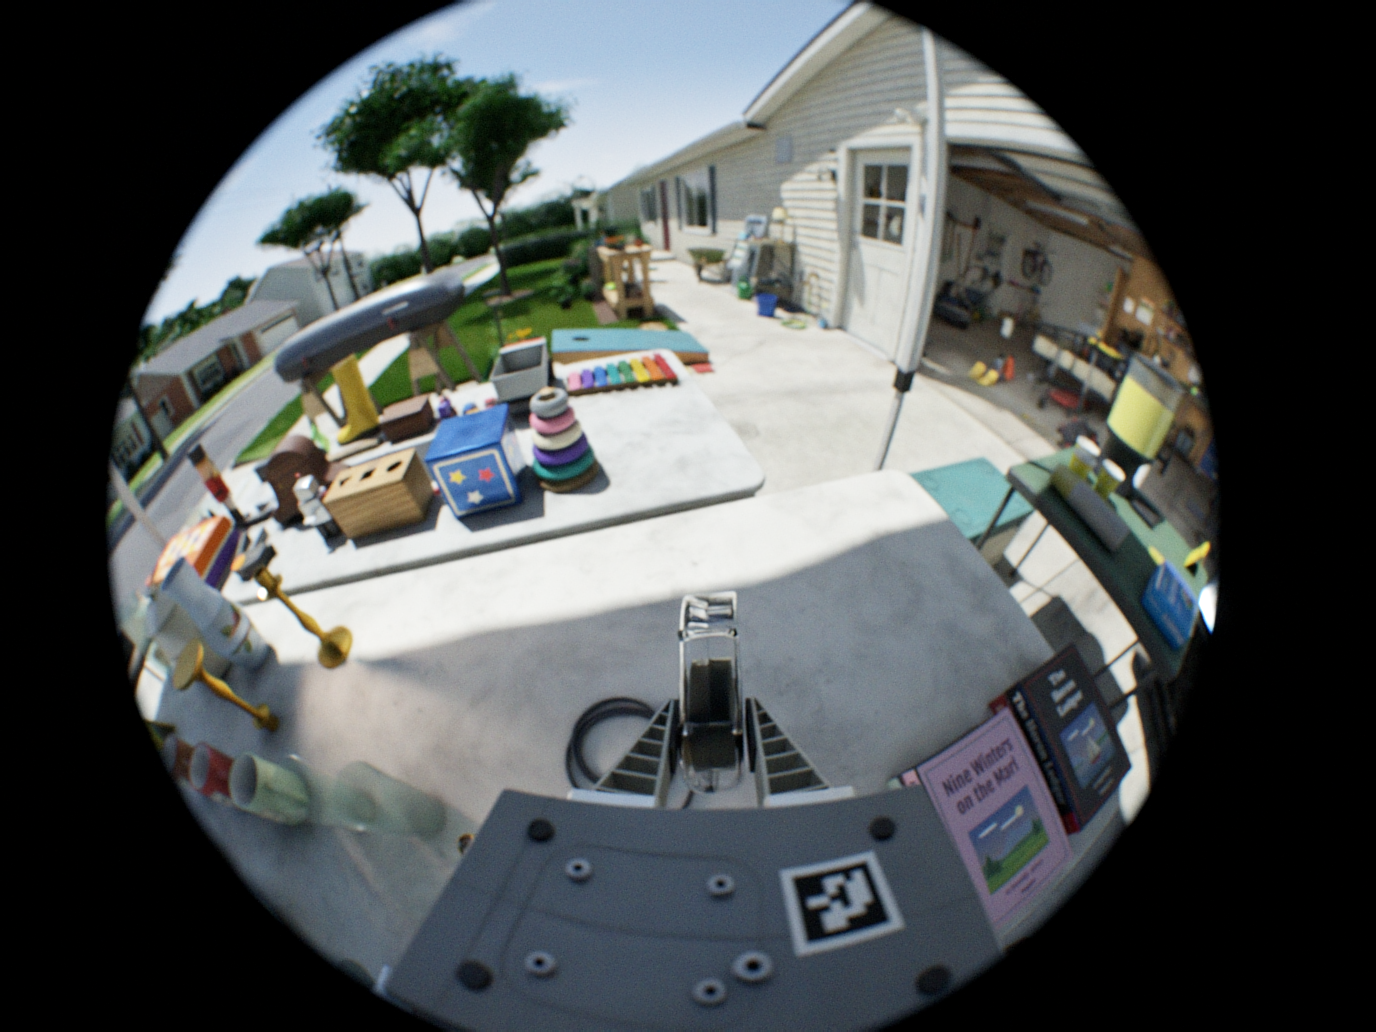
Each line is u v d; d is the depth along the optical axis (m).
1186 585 0.348
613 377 0.991
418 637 0.480
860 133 2.025
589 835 0.066
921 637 0.434
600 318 4.164
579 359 2.692
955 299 4.522
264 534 0.658
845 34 1.210
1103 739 0.209
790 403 2.414
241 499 0.835
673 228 7.792
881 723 0.363
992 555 1.225
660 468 0.728
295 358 1.821
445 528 0.646
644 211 9.777
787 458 1.970
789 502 0.639
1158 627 0.329
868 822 0.061
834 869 0.051
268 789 0.216
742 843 0.062
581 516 0.645
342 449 0.948
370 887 0.217
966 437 2.093
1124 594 0.418
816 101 2.206
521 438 0.851
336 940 0.143
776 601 0.501
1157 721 0.523
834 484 0.667
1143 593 0.396
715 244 5.911
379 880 0.228
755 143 3.518
